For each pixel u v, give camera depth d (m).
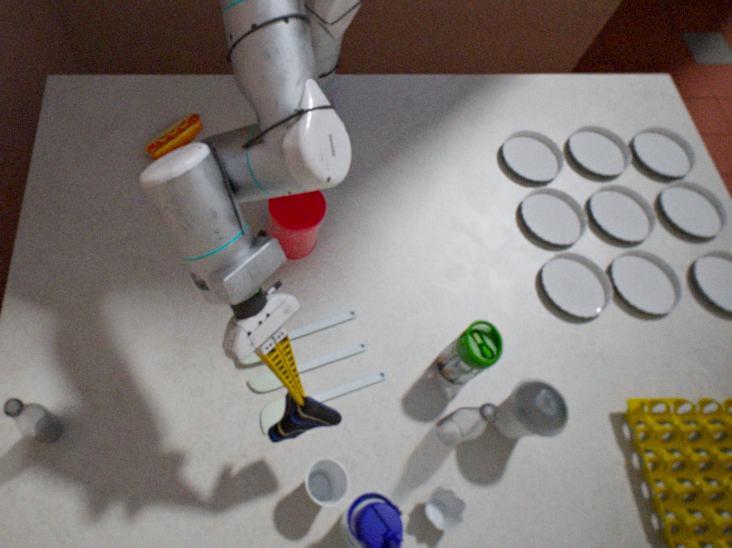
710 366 1.169
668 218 1.319
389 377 1.142
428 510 1.027
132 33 2.265
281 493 1.036
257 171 0.737
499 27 2.281
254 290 0.779
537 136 1.431
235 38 0.729
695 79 2.737
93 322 1.181
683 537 0.992
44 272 1.232
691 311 1.226
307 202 1.172
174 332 1.175
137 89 1.485
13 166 1.693
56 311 1.191
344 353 1.155
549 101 1.499
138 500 1.025
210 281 0.739
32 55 1.862
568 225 1.315
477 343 1.032
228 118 1.446
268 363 0.823
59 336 1.165
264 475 1.050
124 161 1.375
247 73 0.722
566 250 1.289
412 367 1.152
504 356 1.168
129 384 1.122
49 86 1.483
